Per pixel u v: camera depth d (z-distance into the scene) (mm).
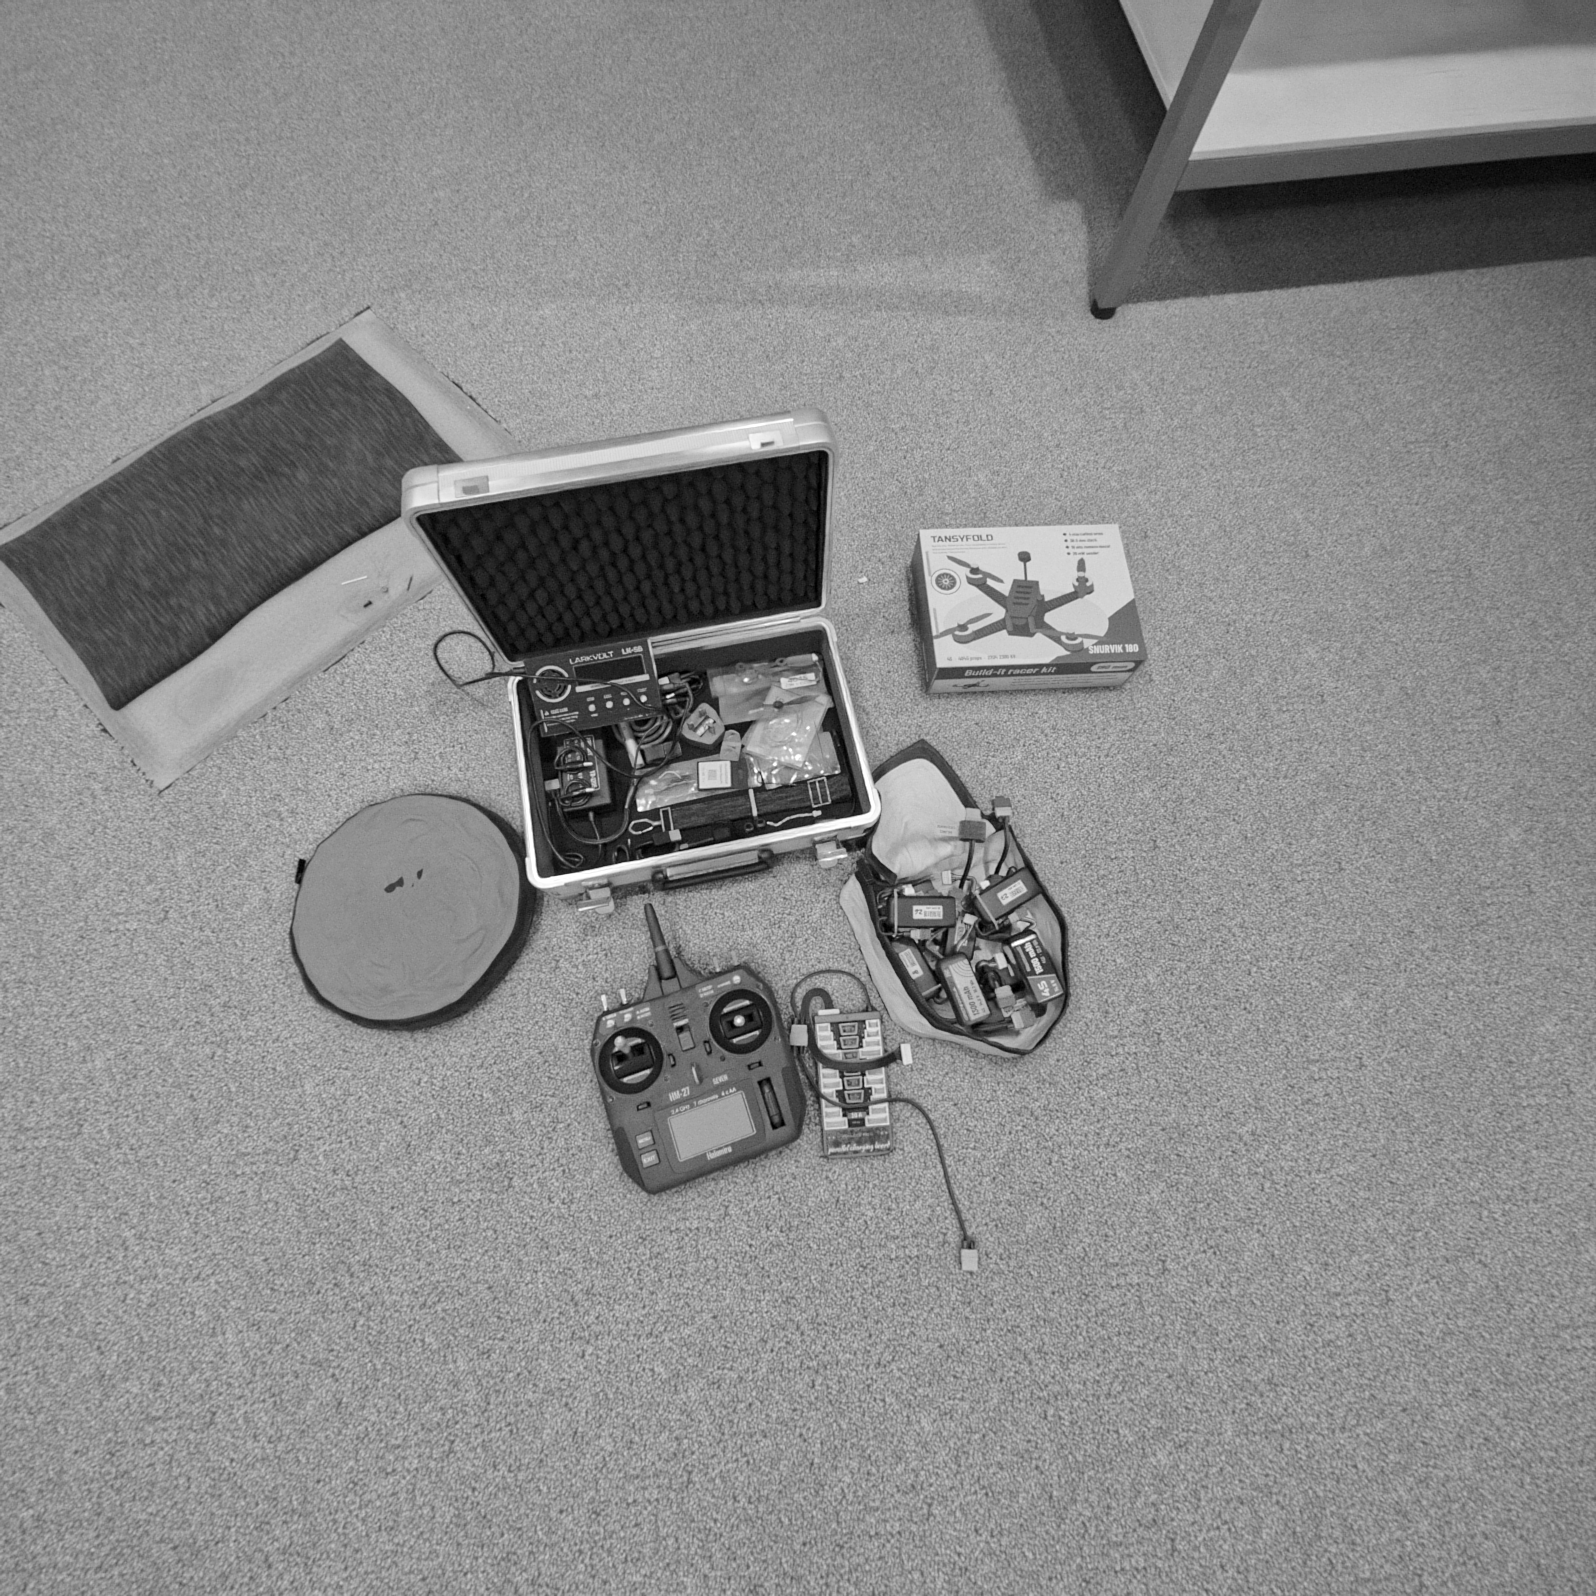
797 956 839
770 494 715
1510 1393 725
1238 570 1011
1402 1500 697
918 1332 729
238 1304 724
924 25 1362
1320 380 1120
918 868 827
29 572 957
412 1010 779
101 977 815
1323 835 897
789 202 1213
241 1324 720
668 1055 798
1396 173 1265
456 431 1054
